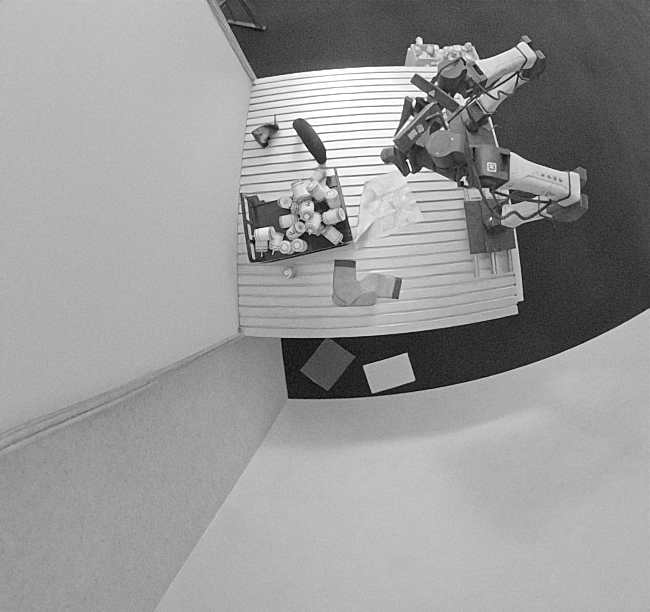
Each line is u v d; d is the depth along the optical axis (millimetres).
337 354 1462
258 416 947
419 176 933
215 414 652
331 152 957
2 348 95
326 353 1464
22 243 156
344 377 1426
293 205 761
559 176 421
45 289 184
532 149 1788
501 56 554
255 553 282
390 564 274
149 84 426
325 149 866
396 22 2108
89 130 281
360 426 1062
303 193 713
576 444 543
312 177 892
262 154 959
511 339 1461
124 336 324
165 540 197
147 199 444
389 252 870
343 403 1324
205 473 467
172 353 448
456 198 914
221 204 782
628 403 595
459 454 738
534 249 1604
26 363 121
